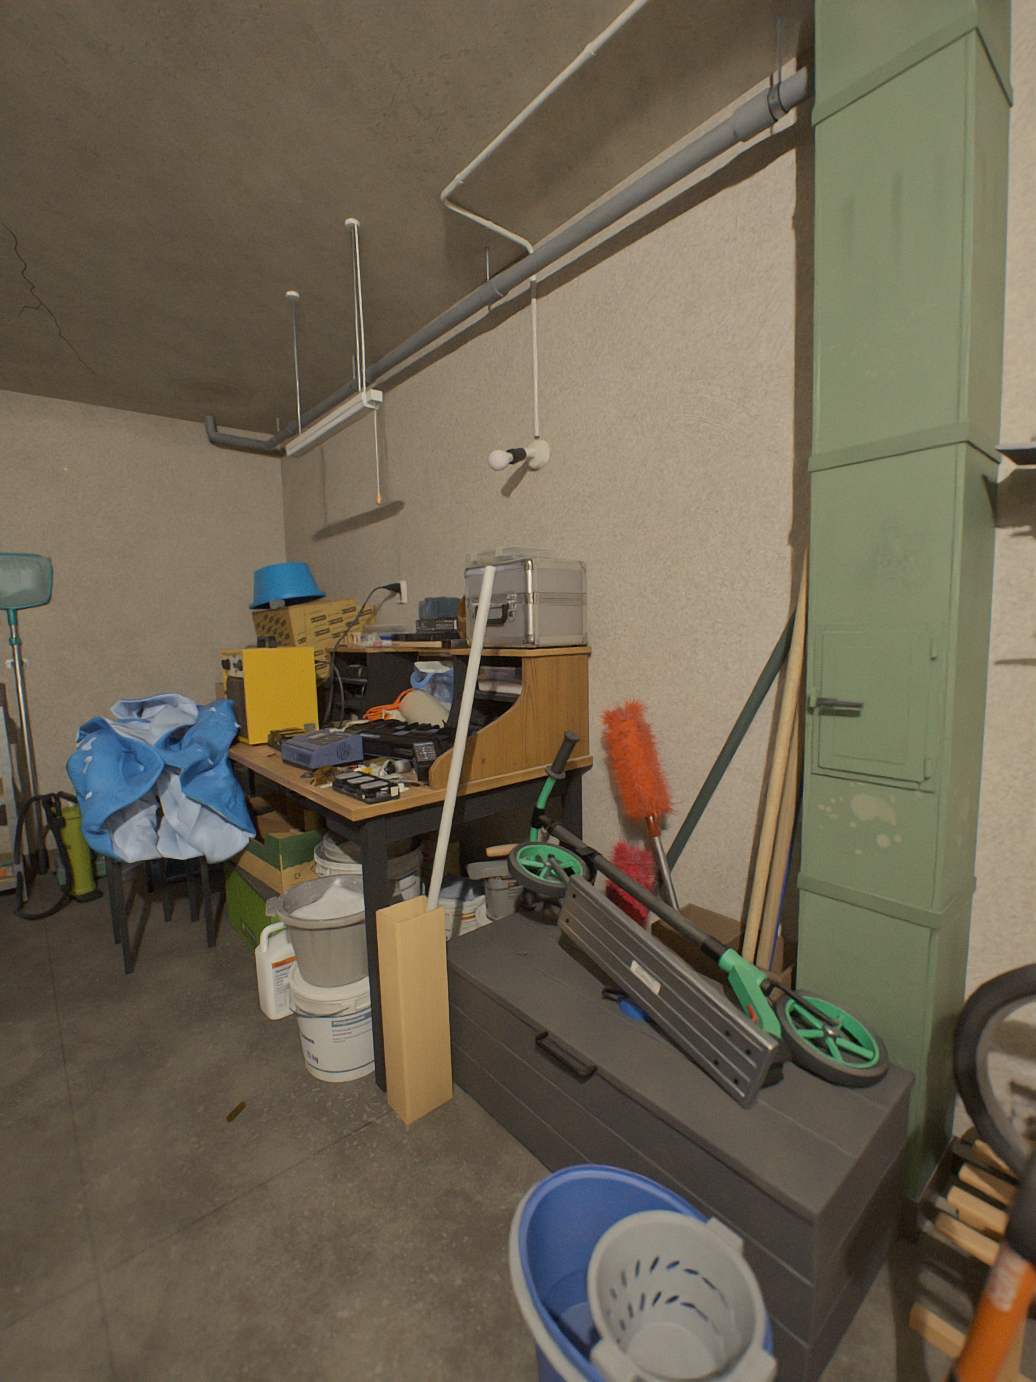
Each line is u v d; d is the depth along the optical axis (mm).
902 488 998
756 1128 932
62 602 3027
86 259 1866
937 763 997
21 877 2624
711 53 1240
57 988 1982
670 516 1604
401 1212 1185
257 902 2071
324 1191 1234
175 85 1275
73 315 2191
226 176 1549
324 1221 1168
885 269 983
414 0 1116
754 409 1401
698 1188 953
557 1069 1198
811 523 1117
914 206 942
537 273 1887
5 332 2285
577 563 1783
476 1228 1149
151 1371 917
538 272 1883
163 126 1381
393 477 2667
